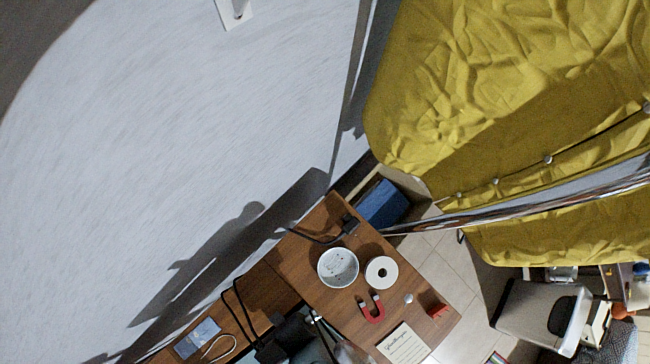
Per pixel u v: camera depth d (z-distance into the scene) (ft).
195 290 1.787
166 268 0.975
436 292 1.372
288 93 0.747
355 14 0.617
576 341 1.359
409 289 1.385
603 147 0.257
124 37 0.218
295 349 1.020
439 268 3.735
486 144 0.750
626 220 0.229
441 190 1.220
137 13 0.205
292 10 0.444
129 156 0.402
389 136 1.123
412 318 1.330
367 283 1.404
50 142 0.203
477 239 1.172
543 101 0.409
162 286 1.087
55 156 0.225
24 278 0.213
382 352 1.259
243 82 0.541
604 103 0.209
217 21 0.337
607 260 0.342
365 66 1.028
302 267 1.435
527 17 0.266
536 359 2.894
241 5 0.301
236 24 0.364
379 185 3.684
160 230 0.716
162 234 0.745
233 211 1.180
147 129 0.401
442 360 3.227
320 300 1.378
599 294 1.653
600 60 0.165
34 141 0.169
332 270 1.420
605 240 0.326
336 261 1.434
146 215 0.592
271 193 1.471
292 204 2.266
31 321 0.243
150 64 0.299
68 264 0.368
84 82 0.208
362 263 1.438
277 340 0.995
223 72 0.462
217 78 0.462
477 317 3.426
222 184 0.873
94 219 0.401
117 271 0.615
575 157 0.367
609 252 0.313
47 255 0.283
